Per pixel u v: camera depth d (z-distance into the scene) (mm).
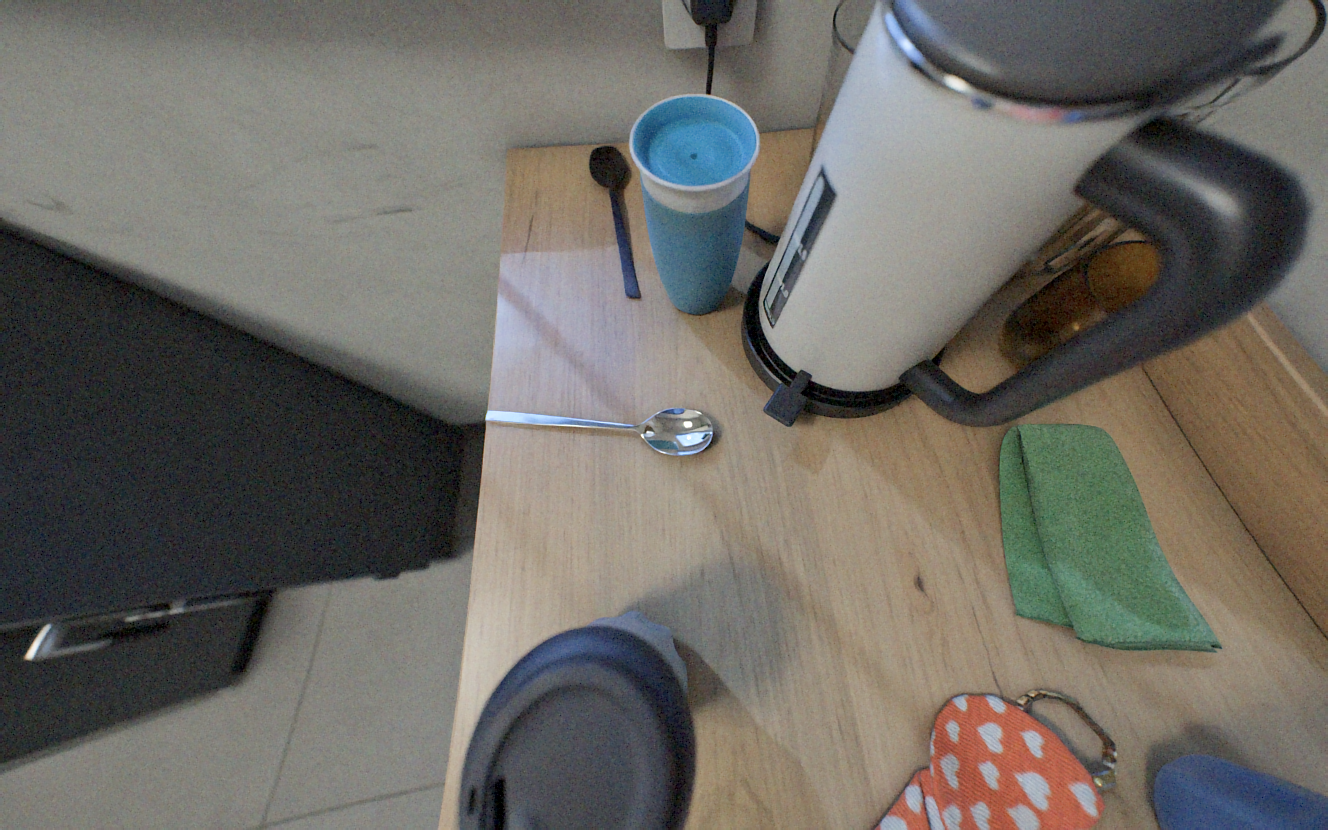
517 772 140
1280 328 273
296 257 537
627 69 366
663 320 346
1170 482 300
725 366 331
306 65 352
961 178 145
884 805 235
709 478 298
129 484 538
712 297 316
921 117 140
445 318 685
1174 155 127
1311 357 267
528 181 401
